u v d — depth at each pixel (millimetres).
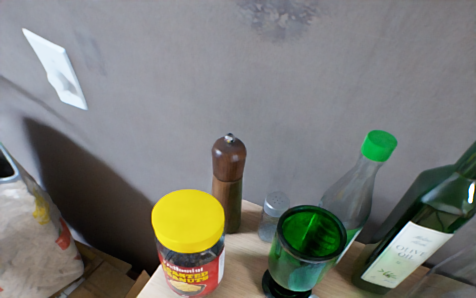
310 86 429
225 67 457
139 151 686
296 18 374
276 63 424
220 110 518
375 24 350
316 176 542
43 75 627
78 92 613
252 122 511
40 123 758
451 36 339
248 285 461
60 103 670
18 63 634
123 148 700
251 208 554
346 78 403
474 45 340
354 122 443
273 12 379
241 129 530
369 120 432
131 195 842
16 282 773
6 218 673
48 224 741
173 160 662
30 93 687
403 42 353
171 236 317
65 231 826
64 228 826
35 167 947
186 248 323
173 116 569
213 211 343
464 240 520
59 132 754
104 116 644
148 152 676
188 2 410
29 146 864
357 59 381
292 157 532
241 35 414
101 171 811
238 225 511
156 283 449
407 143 435
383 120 425
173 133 602
